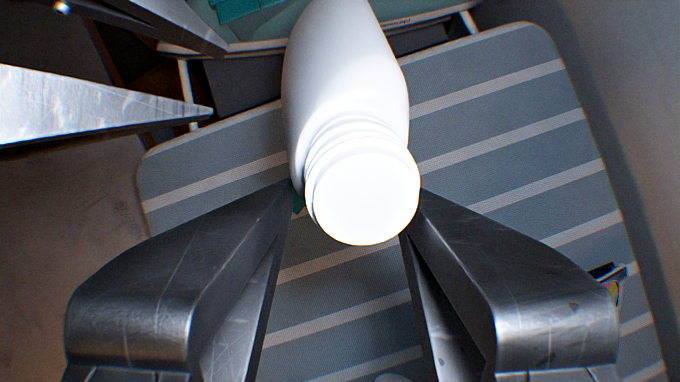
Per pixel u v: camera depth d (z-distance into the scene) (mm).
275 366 418
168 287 78
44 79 104
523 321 72
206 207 434
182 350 71
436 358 108
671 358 471
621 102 438
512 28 431
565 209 414
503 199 418
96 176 538
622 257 407
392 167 106
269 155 435
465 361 107
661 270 454
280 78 457
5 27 567
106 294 74
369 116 122
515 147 422
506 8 626
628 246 408
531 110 423
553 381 71
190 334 72
